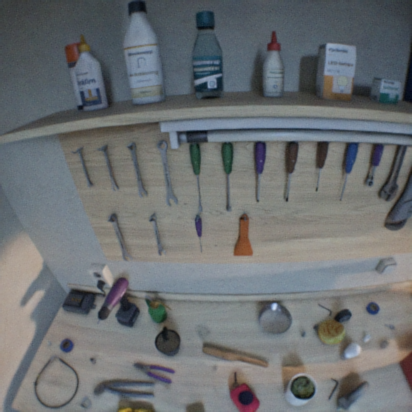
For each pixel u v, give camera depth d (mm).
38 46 494
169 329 853
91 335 895
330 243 784
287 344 833
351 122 387
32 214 844
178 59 522
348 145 582
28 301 871
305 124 399
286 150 607
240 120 405
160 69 429
